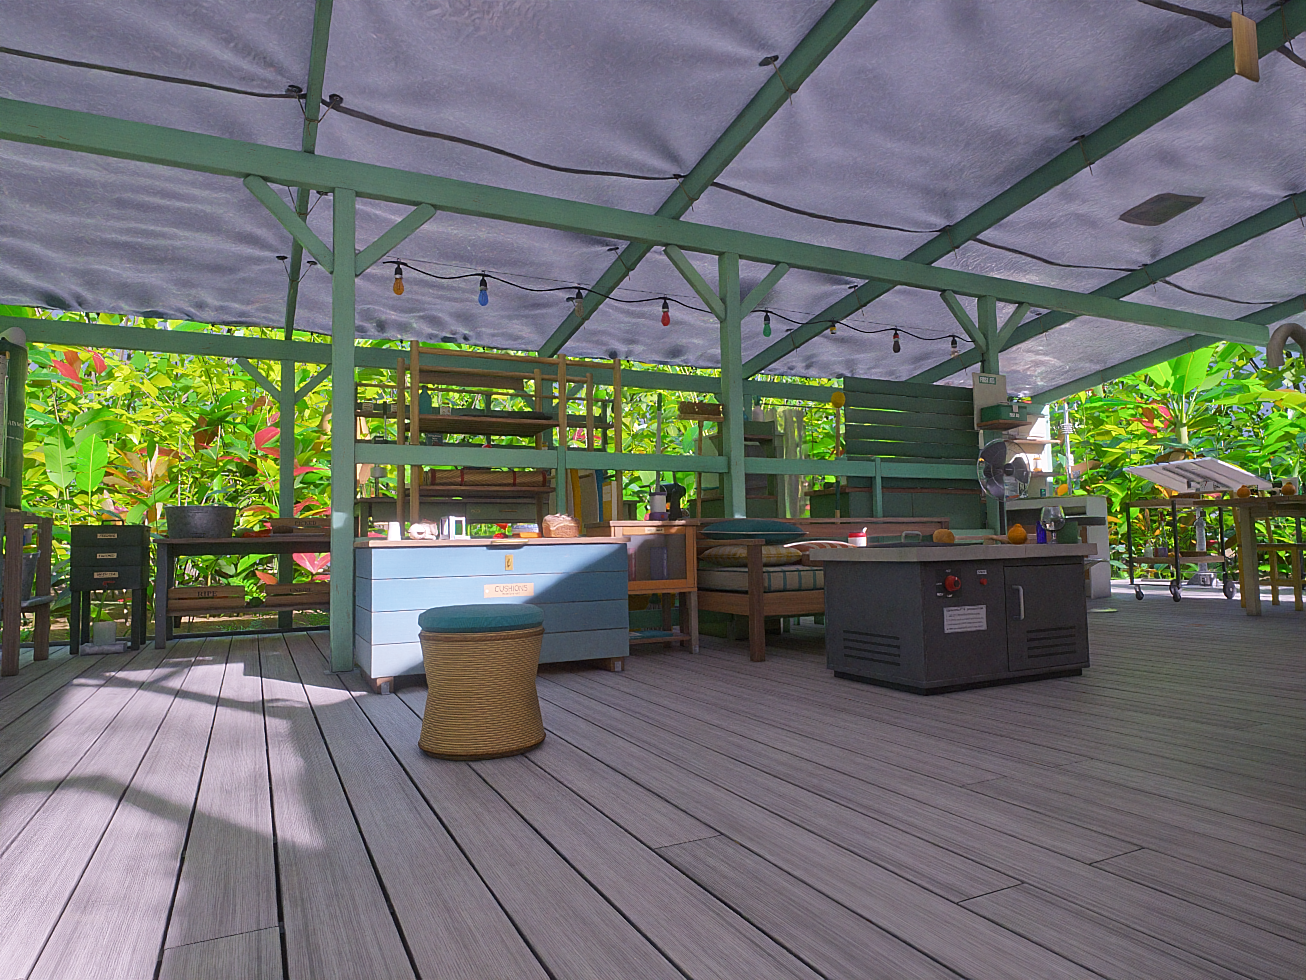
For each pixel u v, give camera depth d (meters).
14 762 2.106
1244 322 6.851
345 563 3.564
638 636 3.853
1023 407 5.277
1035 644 2.962
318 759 2.067
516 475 4.056
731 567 4.054
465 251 4.721
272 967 1.033
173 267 4.688
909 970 0.994
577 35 3.151
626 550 3.471
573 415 6.398
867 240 5.053
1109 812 1.549
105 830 1.598
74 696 3.076
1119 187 4.663
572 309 5.817
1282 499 4.694
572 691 2.970
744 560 3.948
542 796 1.721
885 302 6.100
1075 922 1.110
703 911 1.166
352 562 3.577
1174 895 1.190
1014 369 7.858
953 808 1.591
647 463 4.284
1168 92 3.879
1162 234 5.348
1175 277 6.043
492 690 2.054
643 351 6.648
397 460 3.719
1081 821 1.504
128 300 5.045
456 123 3.640
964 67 3.532
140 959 1.060
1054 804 1.603
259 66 3.238
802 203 4.536
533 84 3.382
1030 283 5.904
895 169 4.272
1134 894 1.193
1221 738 2.094
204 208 4.144
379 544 3.011
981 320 5.512
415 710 2.674
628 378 6.684
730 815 1.576
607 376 6.601
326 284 5.093
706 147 4.053
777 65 3.531
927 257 5.256
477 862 1.365
